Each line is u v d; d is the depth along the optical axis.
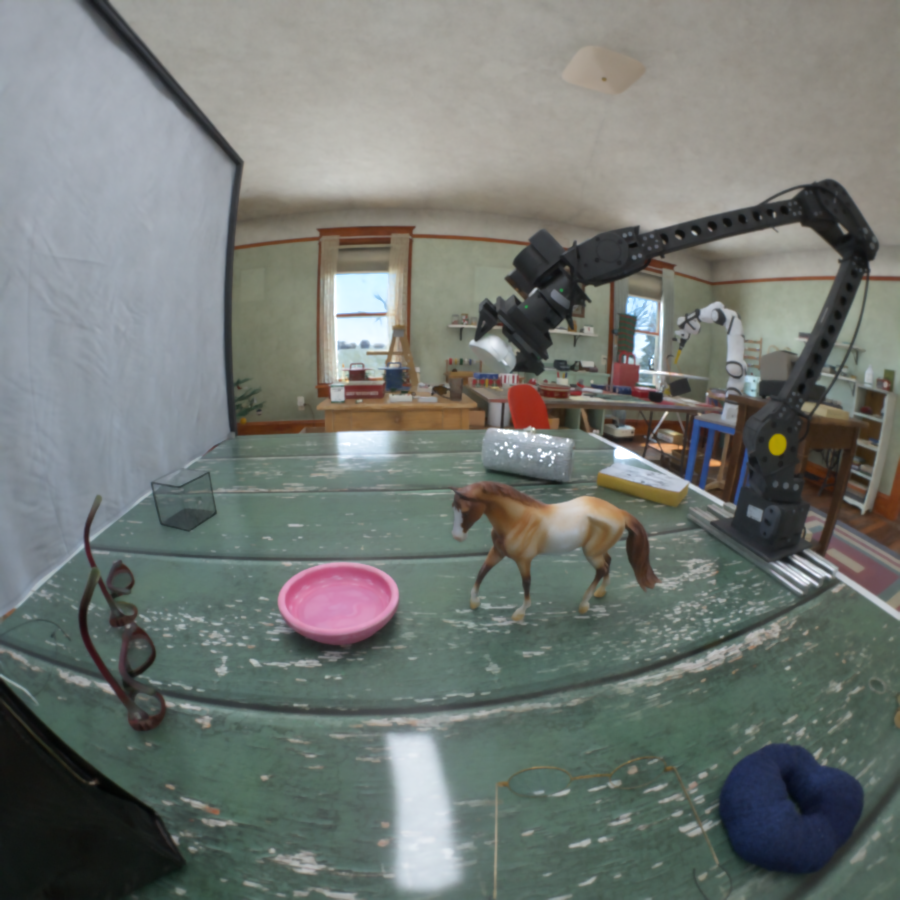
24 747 0.055
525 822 0.168
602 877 0.120
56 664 0.204
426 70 1.334
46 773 0.059
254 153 2.032
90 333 0.426
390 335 4.087
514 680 0.299
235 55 0.930
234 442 1.049
